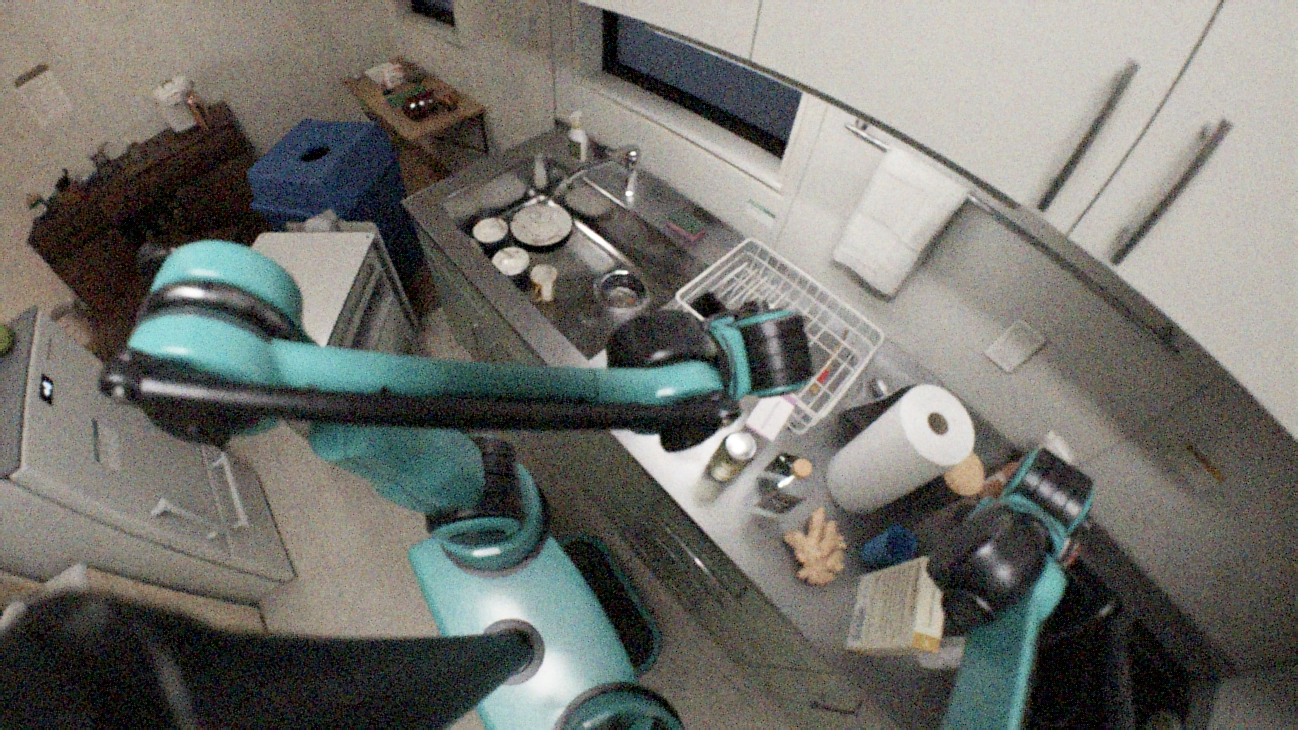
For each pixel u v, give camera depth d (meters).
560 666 0.501
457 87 2.205
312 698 0.075
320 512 1.655
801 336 0.345
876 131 0.744
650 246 1.351
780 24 0.503
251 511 1.468
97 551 0.799
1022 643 0.152
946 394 0.599
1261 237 0.141
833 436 0.854
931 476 0.565
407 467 0.365
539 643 0.518
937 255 0.744
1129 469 0.479
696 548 0.906
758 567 0.717
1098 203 0.278
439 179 2.969
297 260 1.309
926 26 0.358
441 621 0.550
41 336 0.820
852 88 0.470
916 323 0.849
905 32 0.380
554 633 0.530
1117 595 0.472
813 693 0.745
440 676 0.156
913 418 0.586
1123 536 0.498
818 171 0.904
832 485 0.773
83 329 2.280
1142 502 0.457
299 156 1.813
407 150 3.246
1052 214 0.326
